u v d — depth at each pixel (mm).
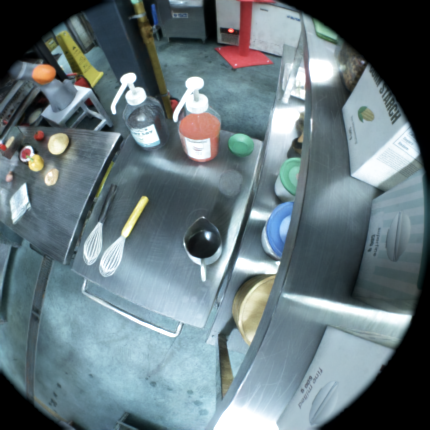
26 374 1326
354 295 137
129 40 497
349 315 139
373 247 135
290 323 146
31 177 957
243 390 135
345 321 138
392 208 119
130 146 677
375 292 110
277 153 674
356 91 142
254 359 142
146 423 1171
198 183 621
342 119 183
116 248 560
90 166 913
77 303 1469
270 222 502
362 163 143
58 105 1245
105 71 2106
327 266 152
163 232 598
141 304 558
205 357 1298
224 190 608
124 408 1221
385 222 126
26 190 915
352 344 95
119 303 1443
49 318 1457
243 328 418
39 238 861
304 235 160
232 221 586
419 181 84
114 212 627
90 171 906
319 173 171
